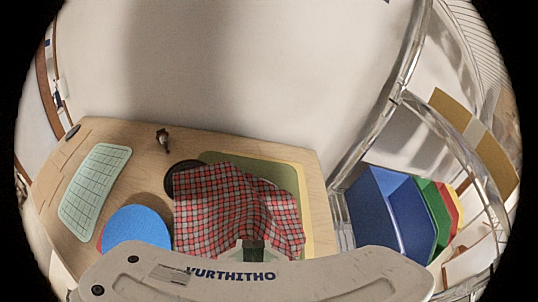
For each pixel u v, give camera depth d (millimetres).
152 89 268
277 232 166
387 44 177
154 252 62
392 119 299
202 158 274
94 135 228
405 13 106
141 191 190
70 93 178
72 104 218
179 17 163
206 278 55
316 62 236
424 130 301
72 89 173
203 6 156
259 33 204
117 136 255
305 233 209
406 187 369
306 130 348
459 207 341
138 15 128
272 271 67
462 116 80
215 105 309
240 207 190
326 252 188
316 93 282
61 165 110
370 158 402
